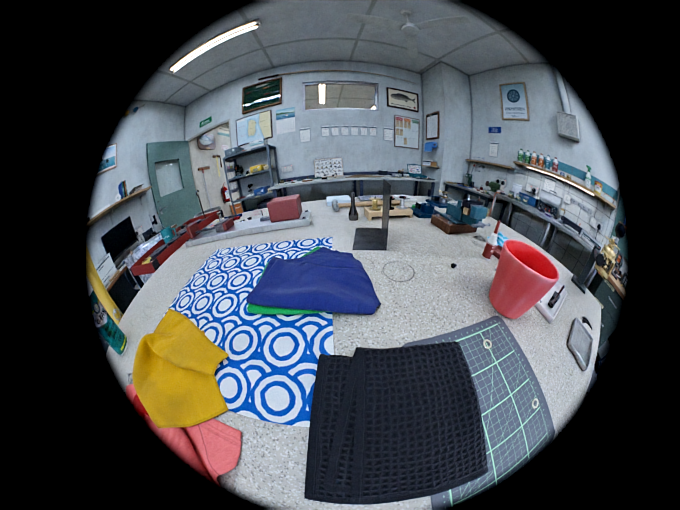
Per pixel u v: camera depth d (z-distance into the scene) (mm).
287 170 2065
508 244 176
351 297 202
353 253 330
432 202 693
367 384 113
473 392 82
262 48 535
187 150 1272
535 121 546
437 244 357
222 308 189
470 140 1699
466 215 375
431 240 375
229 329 160
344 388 113
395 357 135
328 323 186
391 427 75
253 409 82
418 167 2311
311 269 256
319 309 183
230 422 59
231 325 167
